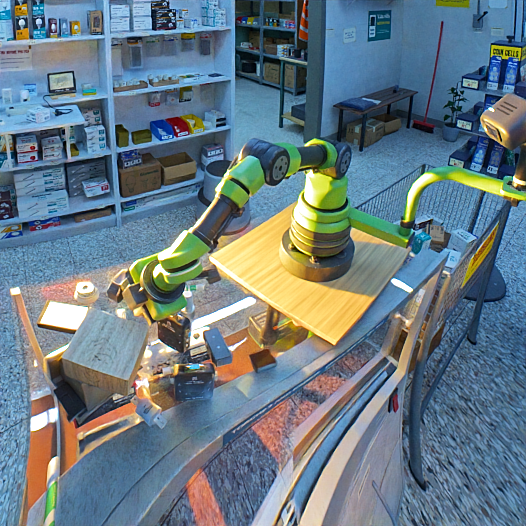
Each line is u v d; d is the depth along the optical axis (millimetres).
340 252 647
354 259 674
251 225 2180
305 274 635
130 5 2229
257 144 524
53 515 278
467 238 946
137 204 2288
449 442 797
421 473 733
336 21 3308
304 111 3658
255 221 2221
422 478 734
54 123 1713
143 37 2438
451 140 3001
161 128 2504
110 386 336
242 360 808
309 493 533
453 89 3007
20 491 727
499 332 1034
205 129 2469
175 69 2563
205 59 2668
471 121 1312
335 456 539
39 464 760
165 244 2025
